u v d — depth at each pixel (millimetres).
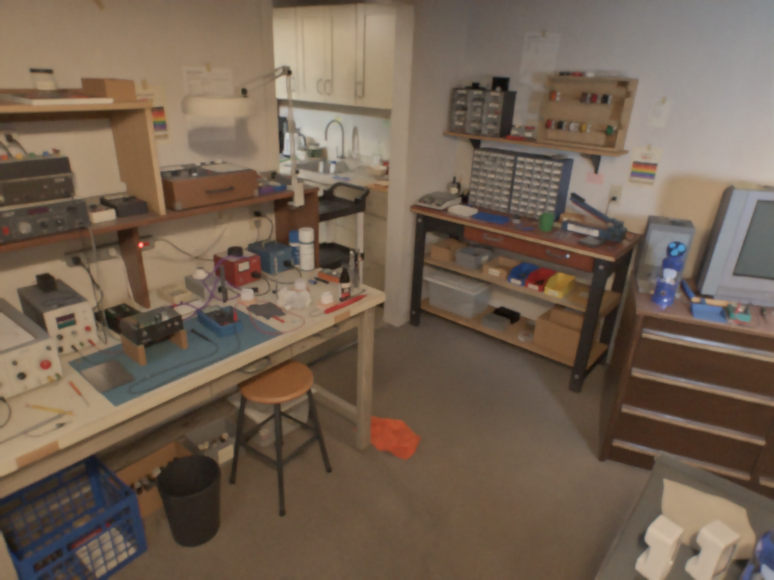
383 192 3371
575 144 2850
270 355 1826
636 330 2120
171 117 1950
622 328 2483
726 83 2440
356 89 3585
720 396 2110
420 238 3330
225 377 1696
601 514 2117
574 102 2902
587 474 2326
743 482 2217
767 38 2299
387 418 2641
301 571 1827
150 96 1868
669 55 2556
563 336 2983
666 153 2688
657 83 2624
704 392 2129
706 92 2501
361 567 1851
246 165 2266
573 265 2746
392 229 3346
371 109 4009
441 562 1882
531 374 3079
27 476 1295
